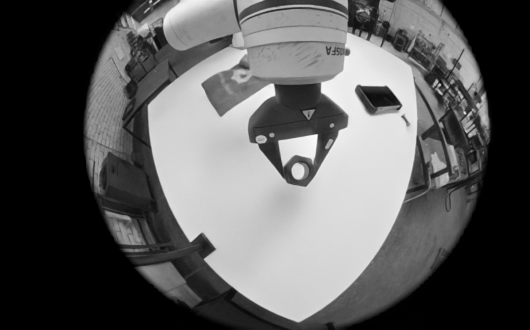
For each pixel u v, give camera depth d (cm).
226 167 32.8
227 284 50.3
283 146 36.2
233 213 26.5
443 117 81.2
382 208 25.6
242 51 69.9
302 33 6.3
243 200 28.5
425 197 82.1
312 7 5.1
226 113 42.7
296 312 9.5
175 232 71.2
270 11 5.6
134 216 45.7
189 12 9.2
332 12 5.7
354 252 20.2
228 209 27.0
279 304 11.8
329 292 13.7
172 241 63.9
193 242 19.7
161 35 482.5
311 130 14.8
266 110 13.2
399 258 51.6
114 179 33.9
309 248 22.1
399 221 76.6
